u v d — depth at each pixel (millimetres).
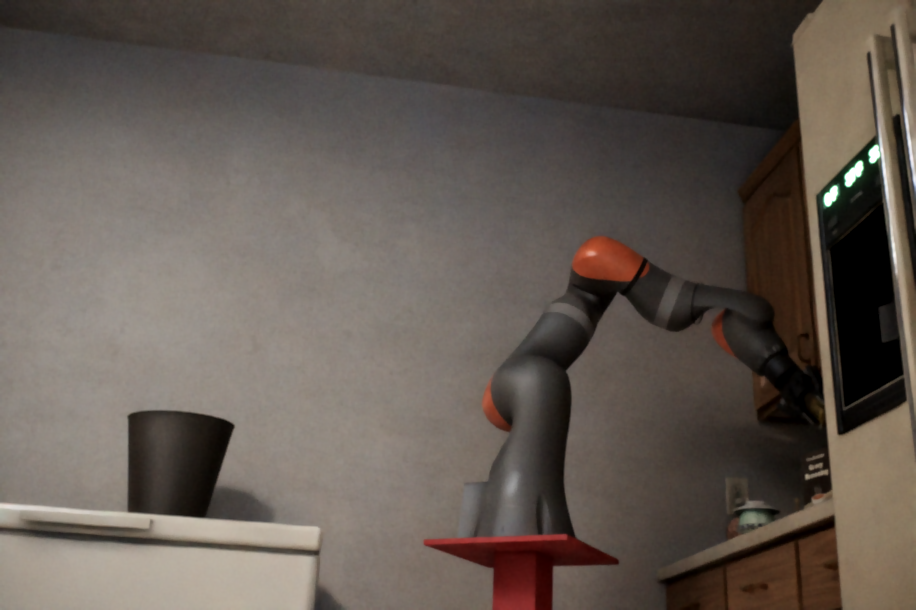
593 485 2992
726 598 2467
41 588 2094
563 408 2300
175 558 2157
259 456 2869
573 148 3411
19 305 2919
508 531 2168
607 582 2893
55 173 3085
